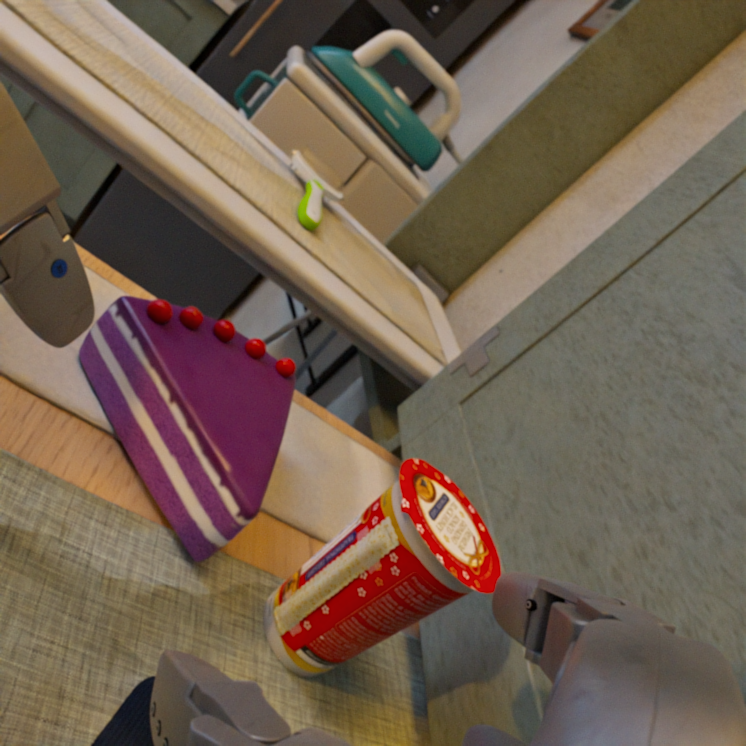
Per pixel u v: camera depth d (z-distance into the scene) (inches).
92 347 11.88
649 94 32.23
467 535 10.61
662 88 32.06
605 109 32.57
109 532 10.17
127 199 66.90
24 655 7.64
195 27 57.79
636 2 29.03
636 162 31.73
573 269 19.19
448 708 12.09
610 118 32.92
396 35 36.62
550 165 34.28
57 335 6.74
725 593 9.33
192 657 5.38
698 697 3.41
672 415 12.58
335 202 28.79
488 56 59.53
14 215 5.46
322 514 15.27
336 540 10.95
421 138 39.55
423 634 14.02
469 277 38.16
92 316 7.12
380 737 11.74
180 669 4.93
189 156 19.61
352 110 37.12
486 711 11.34
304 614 10.67
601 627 4.67
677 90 32.19
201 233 70.58
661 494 11.58
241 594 11.53
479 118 52.33
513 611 7.60
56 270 6.31
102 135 17.27
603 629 4.60
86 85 16.95
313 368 50.11
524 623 7.33
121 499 10.91
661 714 3.26
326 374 46.82
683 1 29.17
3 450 9.57
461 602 13.73
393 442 24.20
